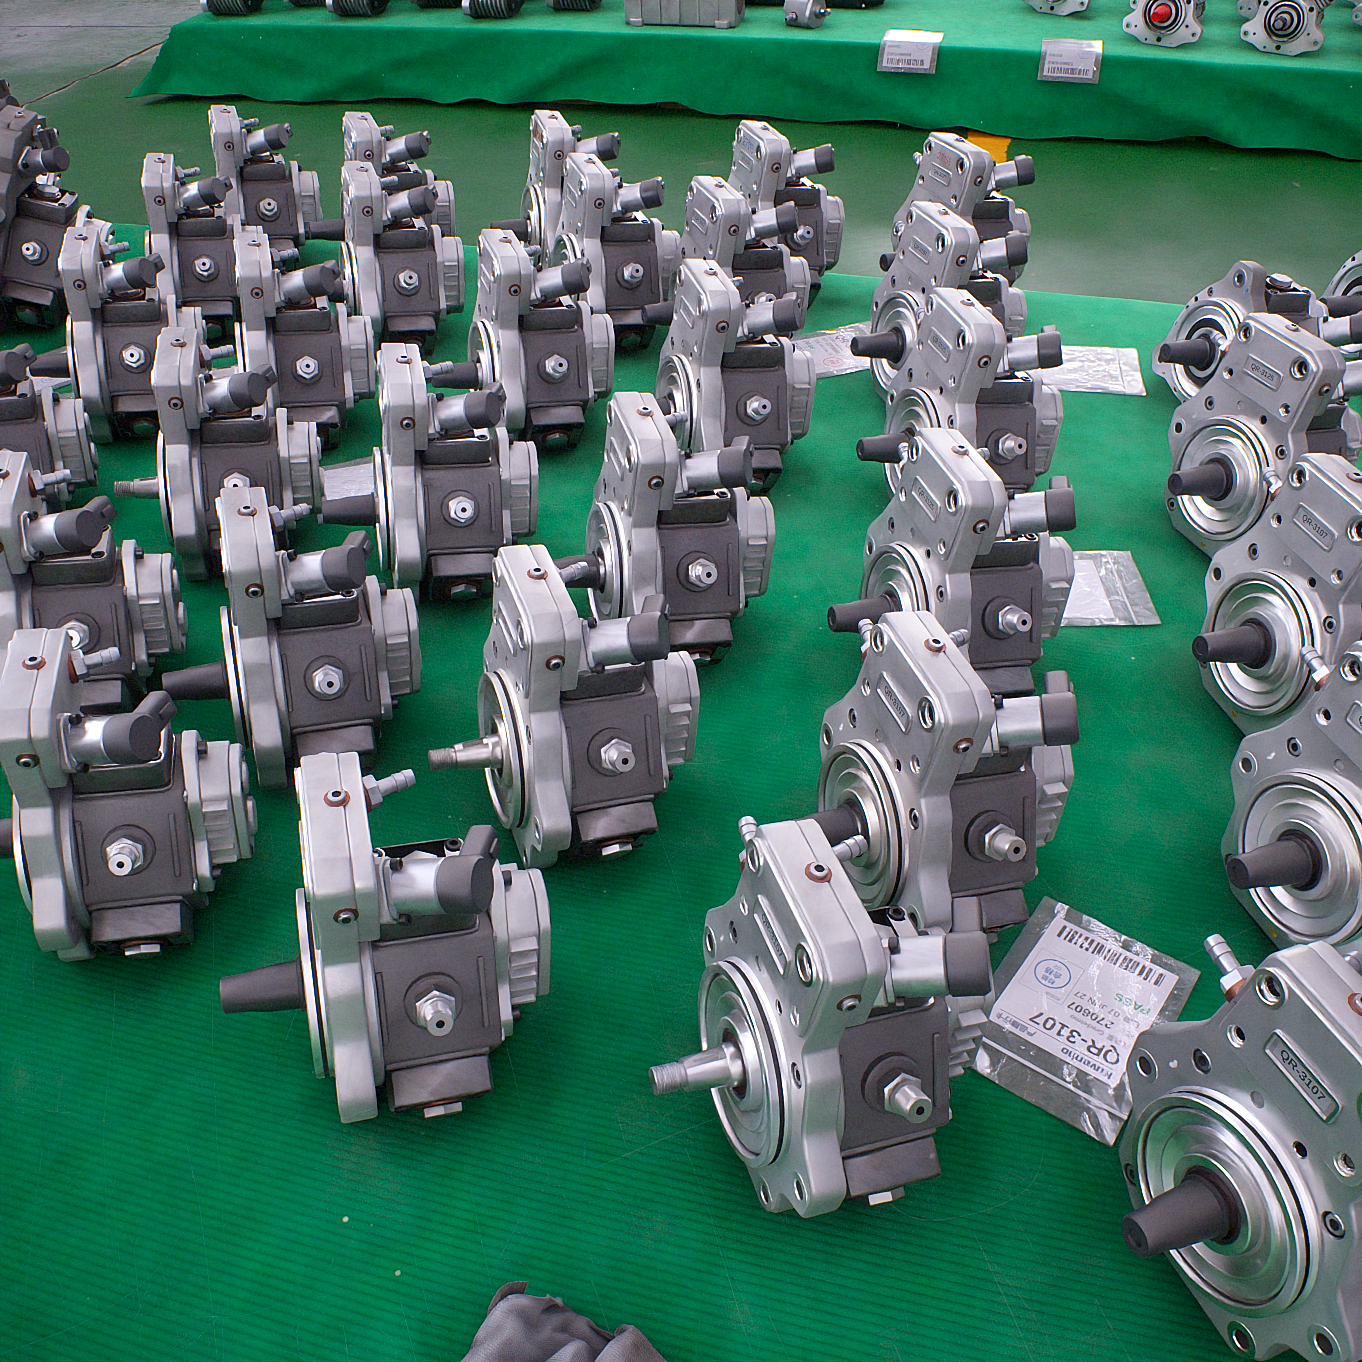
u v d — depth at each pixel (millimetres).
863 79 2318
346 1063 589
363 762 834
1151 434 1171
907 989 520
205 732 893
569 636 677
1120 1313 569
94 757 642
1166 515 1067
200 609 1005
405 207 1227
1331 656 770
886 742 680
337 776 587
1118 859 779
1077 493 1096
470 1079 623
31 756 636
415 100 2599
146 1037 700
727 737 874
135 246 1616
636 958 733
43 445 1040
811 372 1077
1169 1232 517
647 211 2057
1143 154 2221
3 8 3541
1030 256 1875
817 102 2367
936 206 1122
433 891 555
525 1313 549
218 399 933
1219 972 712
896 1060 566
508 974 643
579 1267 595
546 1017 704
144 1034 702
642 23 2428
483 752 758
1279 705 805
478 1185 628
